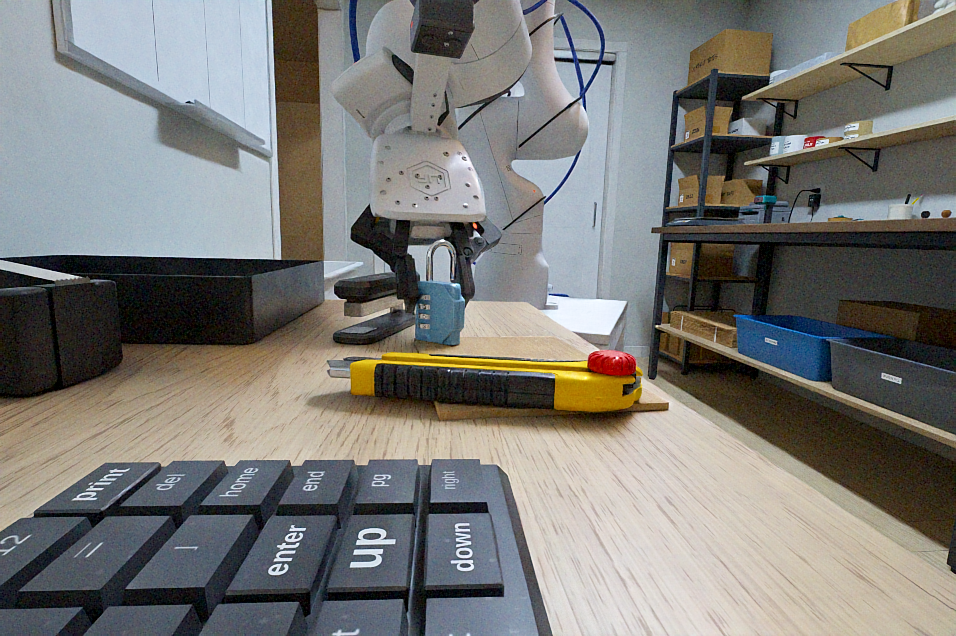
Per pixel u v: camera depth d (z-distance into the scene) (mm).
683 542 148
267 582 98
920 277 2065
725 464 201
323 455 200
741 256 3229
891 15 1953
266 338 414
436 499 130
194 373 308
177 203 970
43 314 257
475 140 868
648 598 125
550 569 135
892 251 2190
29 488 169
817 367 1753
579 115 848
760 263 2982
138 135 835
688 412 262
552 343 405
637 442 221
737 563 139
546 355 363
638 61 3164
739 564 139
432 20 352
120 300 374
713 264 3030
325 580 108
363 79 424
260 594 96
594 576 132
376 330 420
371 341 402
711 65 2903
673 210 3191
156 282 374
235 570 108
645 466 198
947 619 120
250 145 1330
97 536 111
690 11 3146
